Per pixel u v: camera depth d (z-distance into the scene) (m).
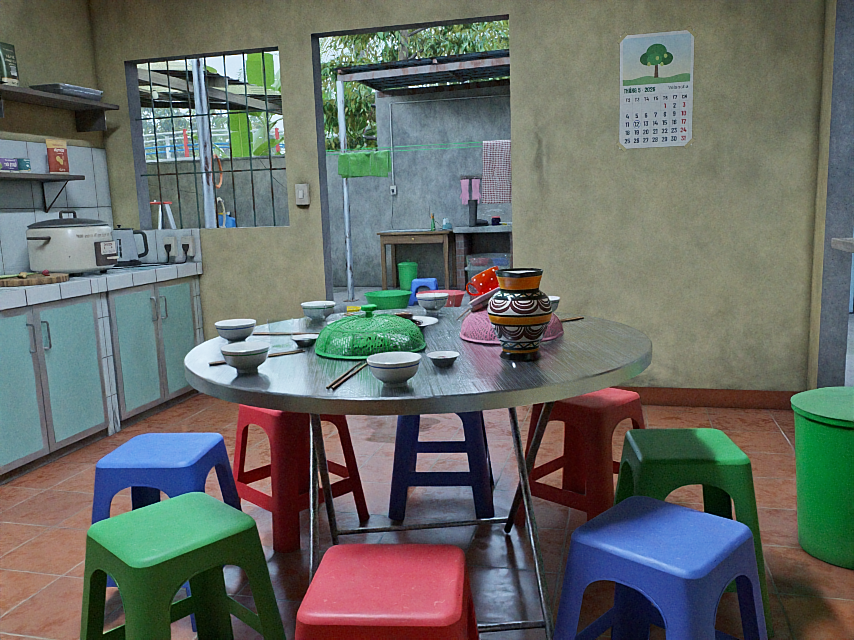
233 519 1.573
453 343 1.888
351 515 2.652
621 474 2.078
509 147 6.389
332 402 1.400
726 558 1.357
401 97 9.596
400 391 1.420
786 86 3.517
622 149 3.745
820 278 3.464
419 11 3.887
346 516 2.645
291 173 4.215
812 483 2.194
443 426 3.673
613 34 3.669
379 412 1.385
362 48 13.992
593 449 2.308
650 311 3.845
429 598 1.231
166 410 4.147
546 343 1.846
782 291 3.670
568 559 1.464
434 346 1.857
